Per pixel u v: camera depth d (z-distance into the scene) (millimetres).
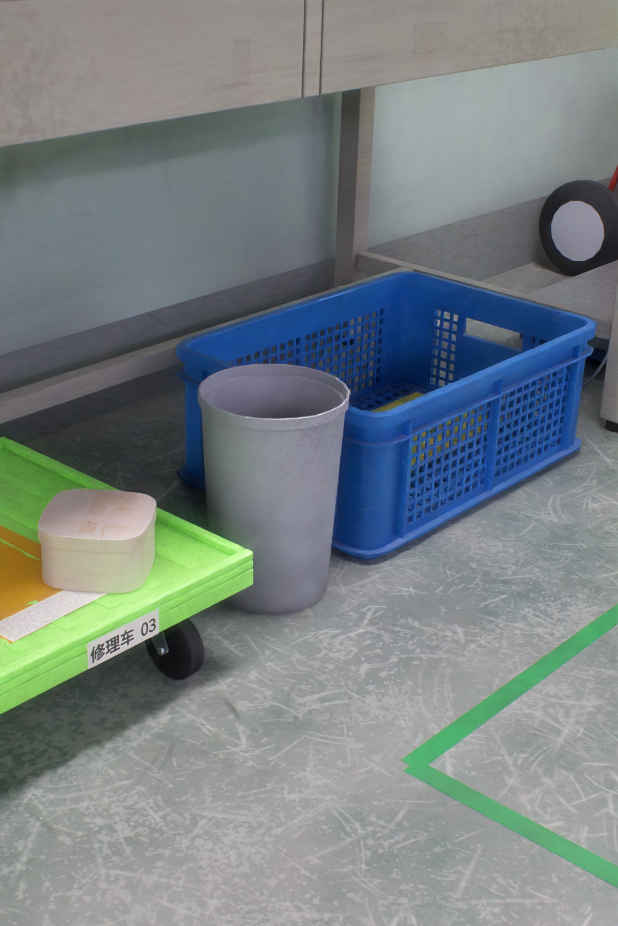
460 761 1330
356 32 1347
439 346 2141
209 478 1536
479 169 2673
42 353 1970
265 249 2268
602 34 1696
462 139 2599
